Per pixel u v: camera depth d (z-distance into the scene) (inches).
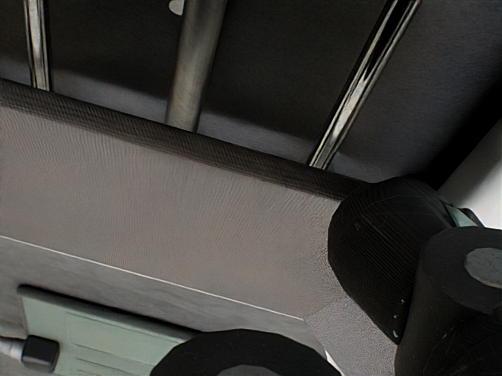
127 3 15.62
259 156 7.73
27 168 9.63
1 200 11.87
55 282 31.28
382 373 12.95
